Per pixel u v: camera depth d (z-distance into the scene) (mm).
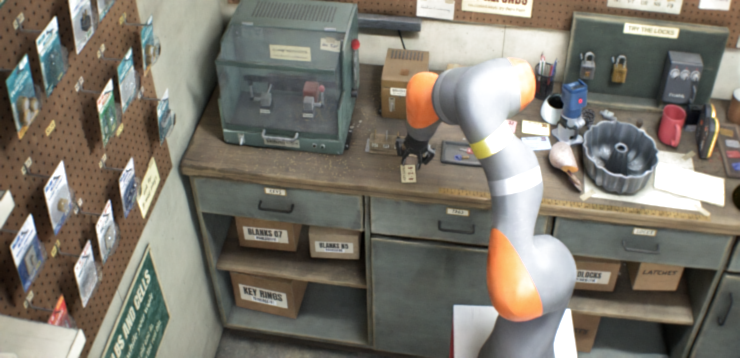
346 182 2385
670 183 2340
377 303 2731
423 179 2388
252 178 2434
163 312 2427
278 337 3071
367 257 2620
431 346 2836
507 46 2697
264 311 3046
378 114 2622
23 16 1494
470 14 2620
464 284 2591
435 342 2817
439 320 2733
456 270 2554
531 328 1841
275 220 2550
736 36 2485
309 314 3042
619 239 2346
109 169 1916
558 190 2343
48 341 1329
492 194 1758
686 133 2527
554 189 2346
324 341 2966
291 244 2840
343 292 3119
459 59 2765
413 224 2453
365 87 2732
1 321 1359
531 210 1714
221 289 2914
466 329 2129
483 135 1696
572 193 2332
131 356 2189
